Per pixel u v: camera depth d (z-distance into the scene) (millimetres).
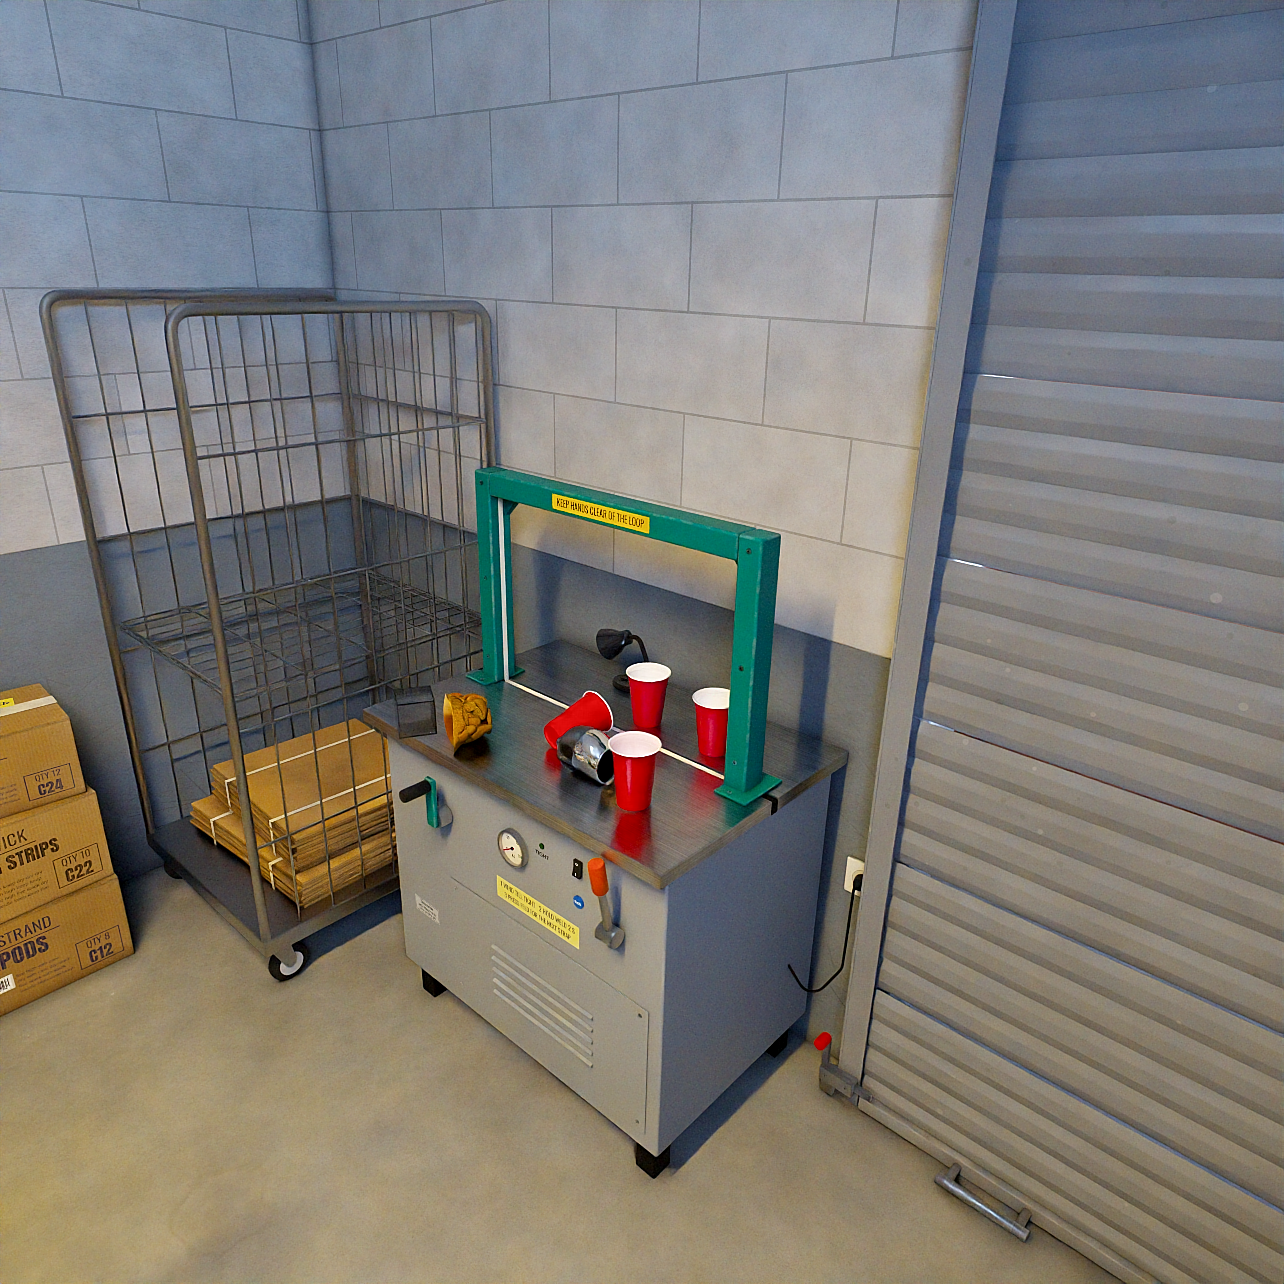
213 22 2299
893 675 1695
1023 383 1461
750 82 1672
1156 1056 1575
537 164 2060
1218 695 1379
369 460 2819
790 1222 1792
